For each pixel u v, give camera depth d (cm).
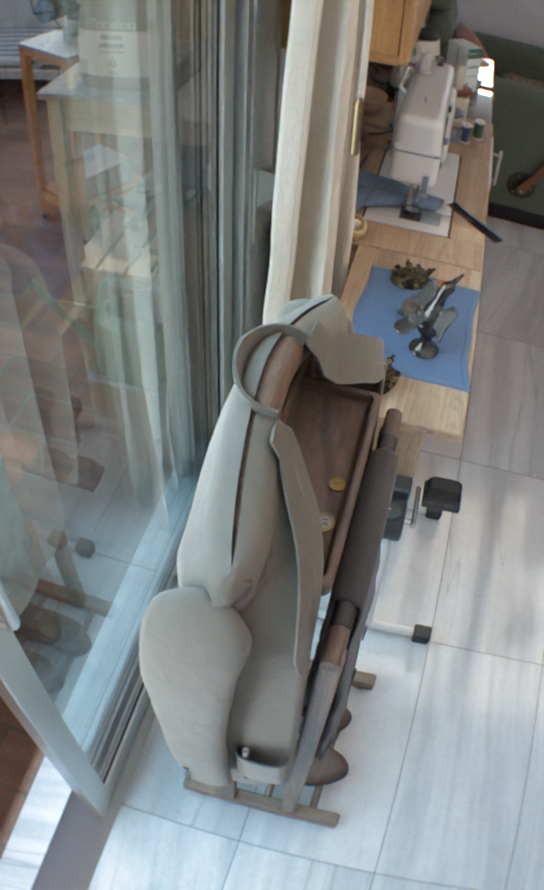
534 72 304.6
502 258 285.0
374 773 154.0
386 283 145.5
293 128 105.3
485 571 190.2
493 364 243.1
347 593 85.5
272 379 77.4
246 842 142.7
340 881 136.8
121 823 144.3
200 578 71.8
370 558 89.5
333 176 121.7
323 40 100.4
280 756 106.1
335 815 143.3
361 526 92.0
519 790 149.9
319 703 93.2
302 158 109.3
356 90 120.7
